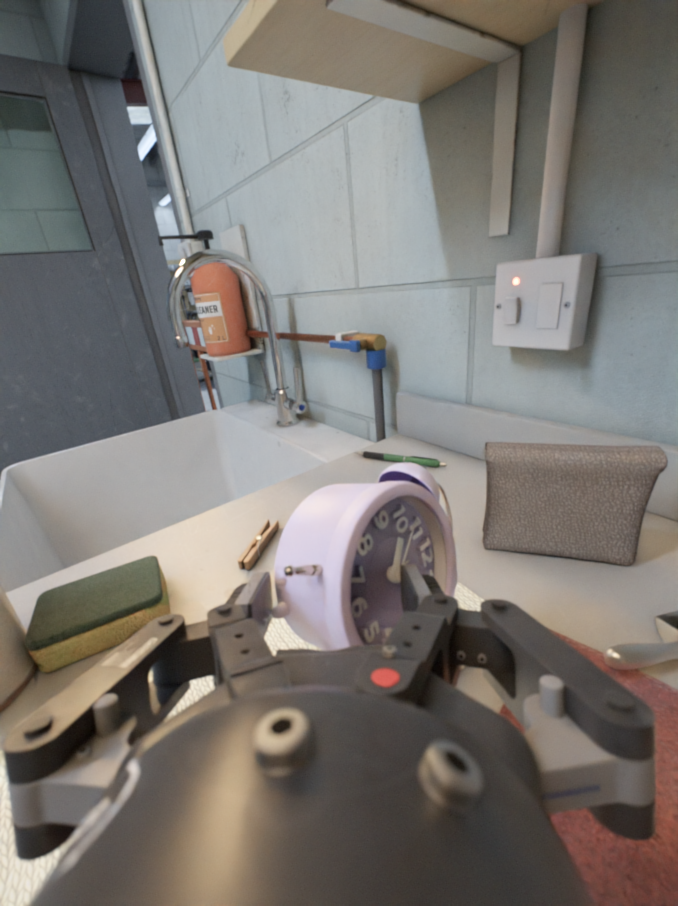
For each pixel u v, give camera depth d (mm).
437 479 500
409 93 429
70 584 335
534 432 461
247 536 429
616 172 340
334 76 375
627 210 342
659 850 171
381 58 353
